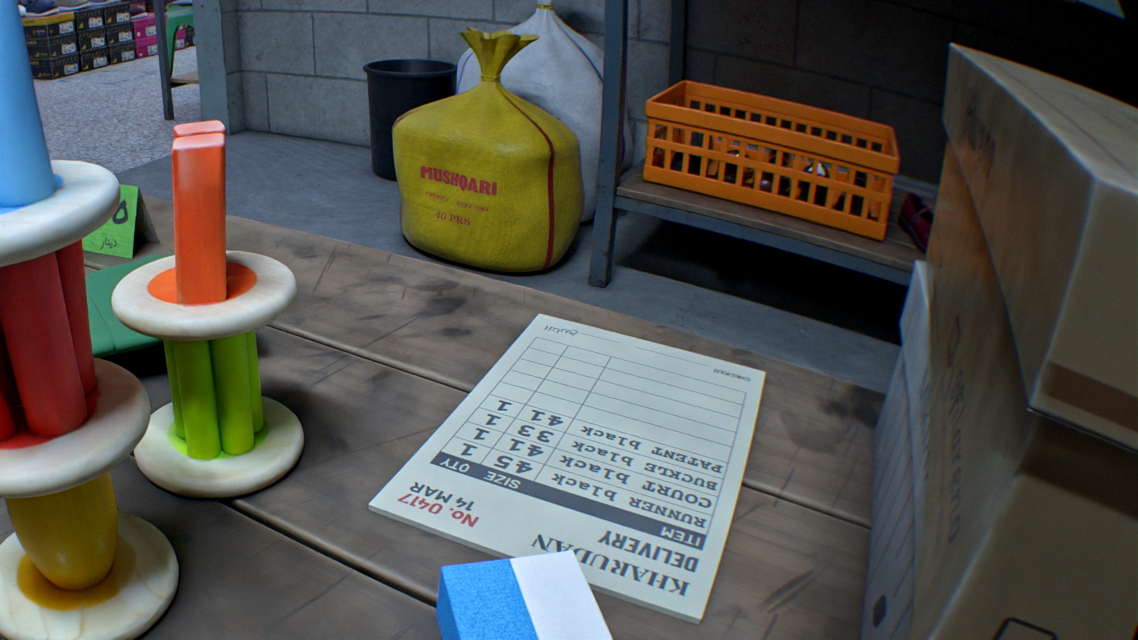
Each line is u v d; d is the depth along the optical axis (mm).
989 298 140
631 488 331
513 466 354
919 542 186
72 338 263
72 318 261
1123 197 61
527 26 1714
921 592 129
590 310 492
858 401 371
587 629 238
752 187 1325
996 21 1094
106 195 225
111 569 303
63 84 4078
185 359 340
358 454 378
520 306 503
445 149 1506
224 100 2656
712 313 1366
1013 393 102
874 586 240
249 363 363
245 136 2681
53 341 236
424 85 1985
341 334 485
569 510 324
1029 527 88
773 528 298
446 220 1554
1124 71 868
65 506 268
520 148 1416
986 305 142
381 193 2053
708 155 1306
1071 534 81
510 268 1535
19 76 207
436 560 311
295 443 372
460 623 248
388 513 336
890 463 281
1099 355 70
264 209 1991
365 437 390
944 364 189
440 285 538
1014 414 98
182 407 355
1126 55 849
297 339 483
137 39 4640
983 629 97
